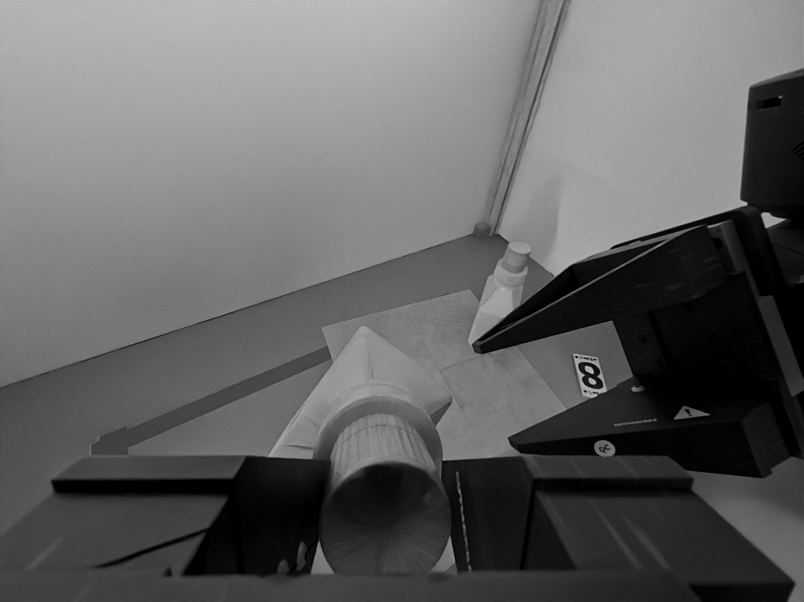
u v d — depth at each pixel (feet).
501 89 2.638
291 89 1.881
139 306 2.198
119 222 1.846
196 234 2.102
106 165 1.667
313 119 2.041
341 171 2.354
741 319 0.451
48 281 1.845
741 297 0.441
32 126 1.457
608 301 0.474
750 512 1.874
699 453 0.461
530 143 2.955
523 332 0.536
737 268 0.457
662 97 2.087
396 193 2.733
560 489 0.169
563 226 2.961
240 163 1.980
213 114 1.765
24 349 1.997
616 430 0.510
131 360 2.254
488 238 3.579
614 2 2.127
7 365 2.003
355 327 2.589
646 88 2.138
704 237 0.443
